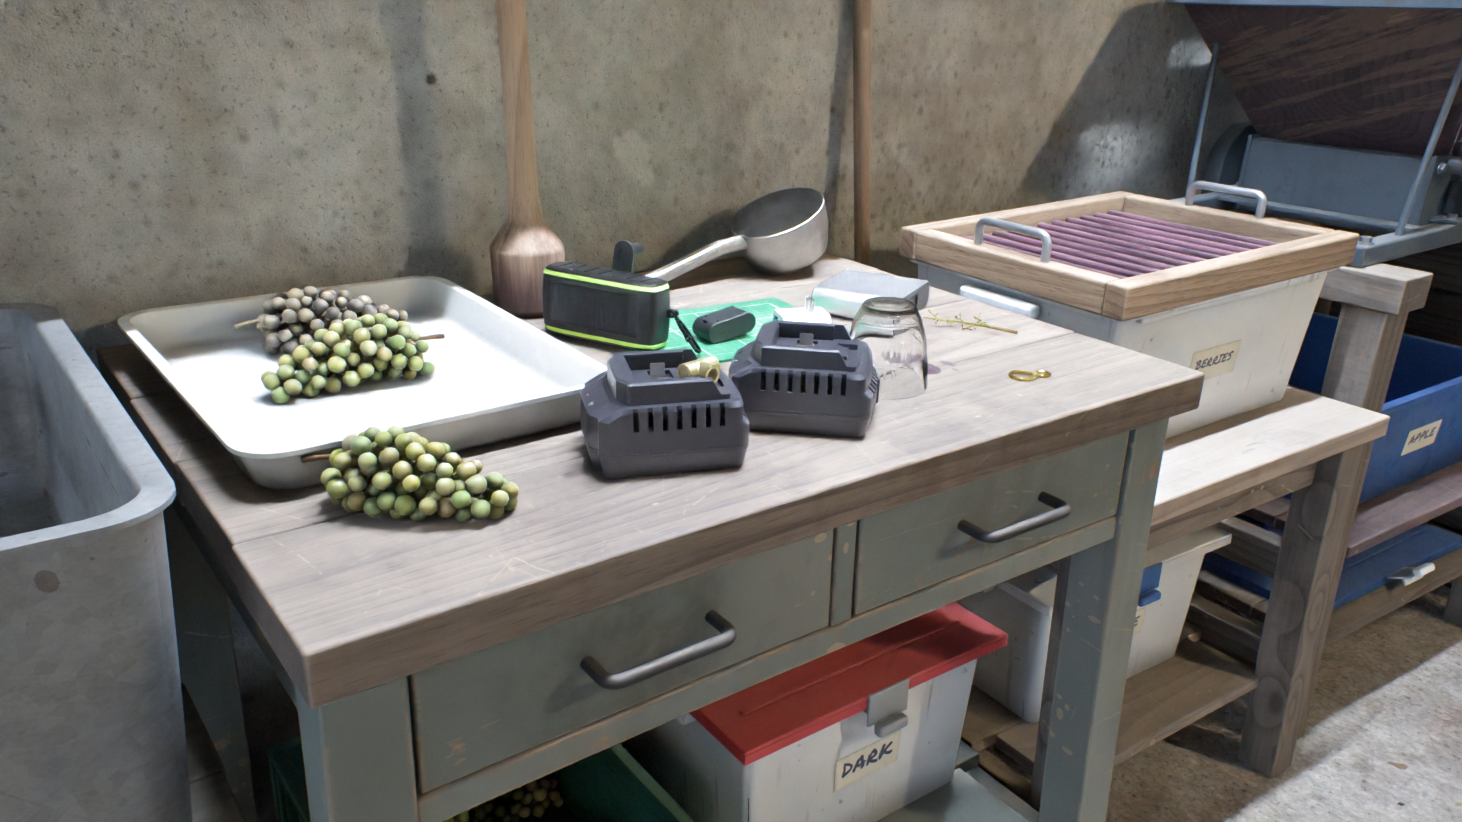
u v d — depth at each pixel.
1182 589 1.760
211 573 1.220
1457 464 2.098
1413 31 1.635
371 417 0.991
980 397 1.086
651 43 1.407
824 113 1.601
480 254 1.360
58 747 0.726
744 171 1.550
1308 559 1.693
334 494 0.812
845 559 0.976
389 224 1.286
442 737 0.783
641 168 1.453
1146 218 1.739
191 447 0.935
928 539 1.034
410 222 1.299
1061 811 1.376
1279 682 1.775
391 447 0.844
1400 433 1.906
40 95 1.072
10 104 1.062
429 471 0.828
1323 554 1.686
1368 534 1.835
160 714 0.761
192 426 0.974
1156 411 1.137
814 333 1.037
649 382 0.881
